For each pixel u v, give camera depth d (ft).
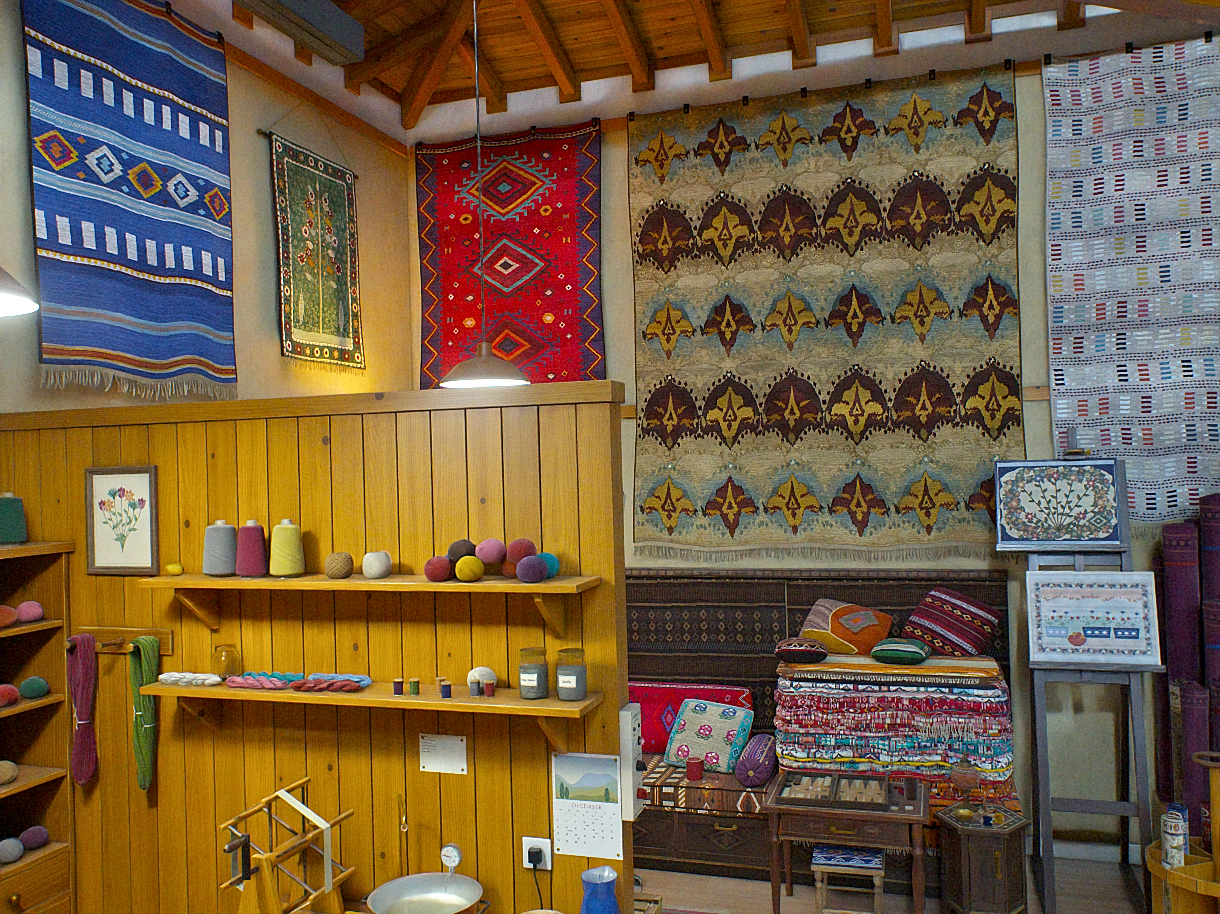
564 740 9.235
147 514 10.778
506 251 19.914
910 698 15.871
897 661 16.160
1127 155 16.624
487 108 20.267
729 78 18.782
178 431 10.687
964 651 16.754
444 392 9.669
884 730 15.926
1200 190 16.281
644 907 10.155
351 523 10.040
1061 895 15.596
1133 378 16.636
